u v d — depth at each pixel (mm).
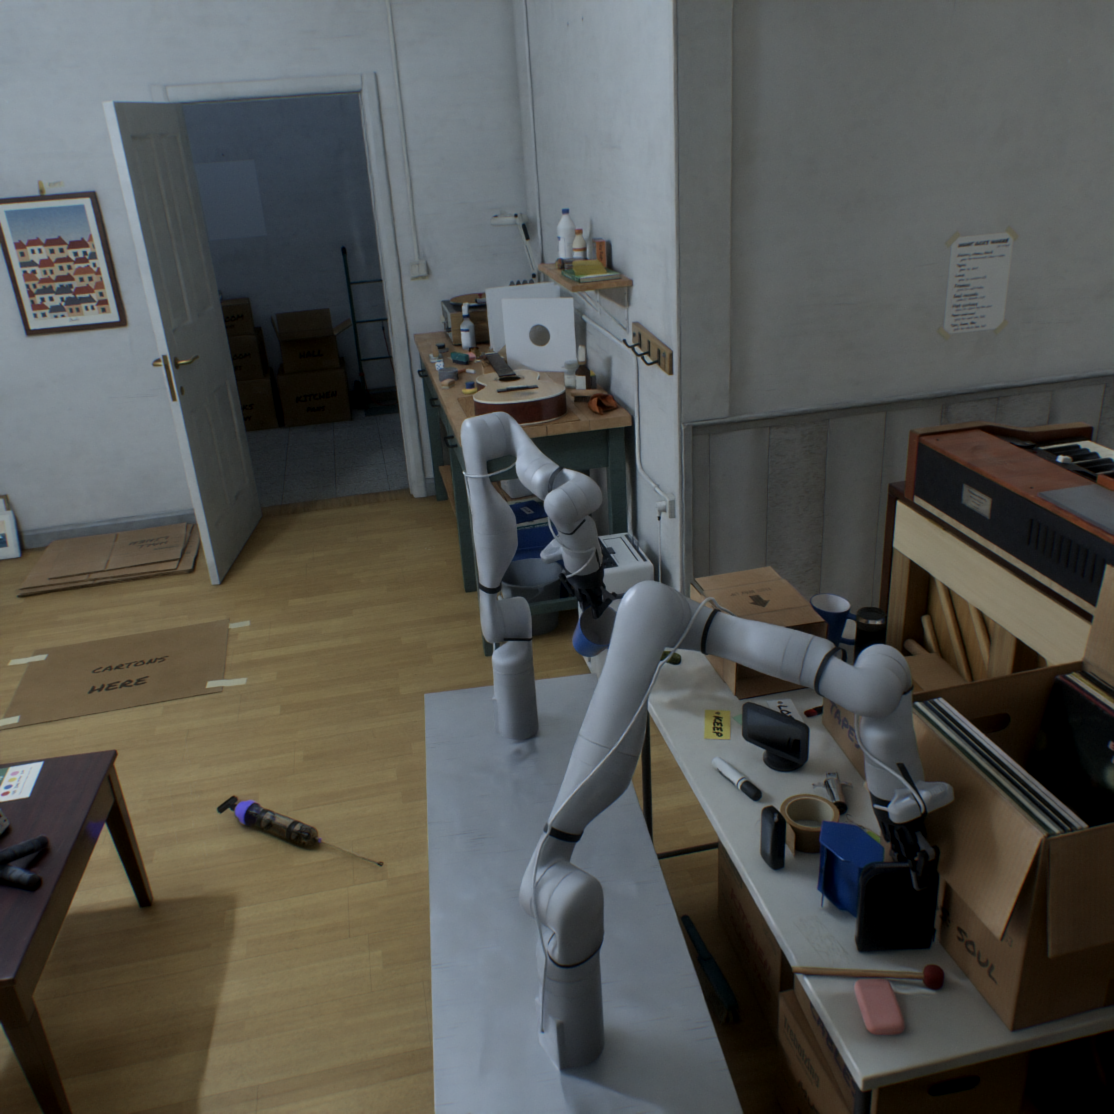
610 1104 1433
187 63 4533
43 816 2327
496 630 2157
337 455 6347
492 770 2179
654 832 2879
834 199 2947
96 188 4651
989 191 3037
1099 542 1592
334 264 7079
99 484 5176
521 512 4578
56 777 2467
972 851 1333
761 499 3270
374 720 3511
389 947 2542
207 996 2435
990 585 1932
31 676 3950
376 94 4728
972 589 1993
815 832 1676
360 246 7069
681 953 1678
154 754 3403
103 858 2927
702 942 2401
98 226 4690
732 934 2460
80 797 2385
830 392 3187
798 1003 1948
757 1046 2210
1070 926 1253
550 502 1773
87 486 5167
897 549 2261
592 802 1395
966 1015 1381
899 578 2271
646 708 1397
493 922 1770
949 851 1376
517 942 1723
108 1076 2244
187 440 4342
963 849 1350
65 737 3536
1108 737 1467
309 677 3813
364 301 7220
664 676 2246
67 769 2495
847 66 2807
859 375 3185
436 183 4950
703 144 2796
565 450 3629
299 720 3541
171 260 4314
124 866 2655
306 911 2677
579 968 1413
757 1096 2099
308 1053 2267
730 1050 2205
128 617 4390
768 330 3062
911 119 2902
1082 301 3249
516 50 4774
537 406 3517
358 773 3230
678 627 1397
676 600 1392
